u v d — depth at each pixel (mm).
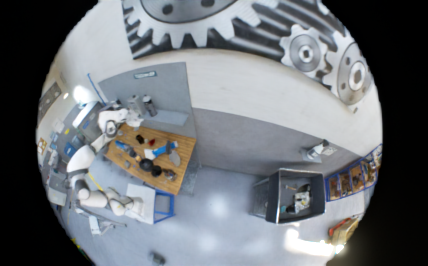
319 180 751
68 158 1105
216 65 428
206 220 1199
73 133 1373
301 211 687
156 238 921
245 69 407
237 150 1039
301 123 533
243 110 618
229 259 749
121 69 486
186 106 693
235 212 1268
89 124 739
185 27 263
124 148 837
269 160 1063
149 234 941
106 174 1446
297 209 634
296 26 133
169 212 1134
